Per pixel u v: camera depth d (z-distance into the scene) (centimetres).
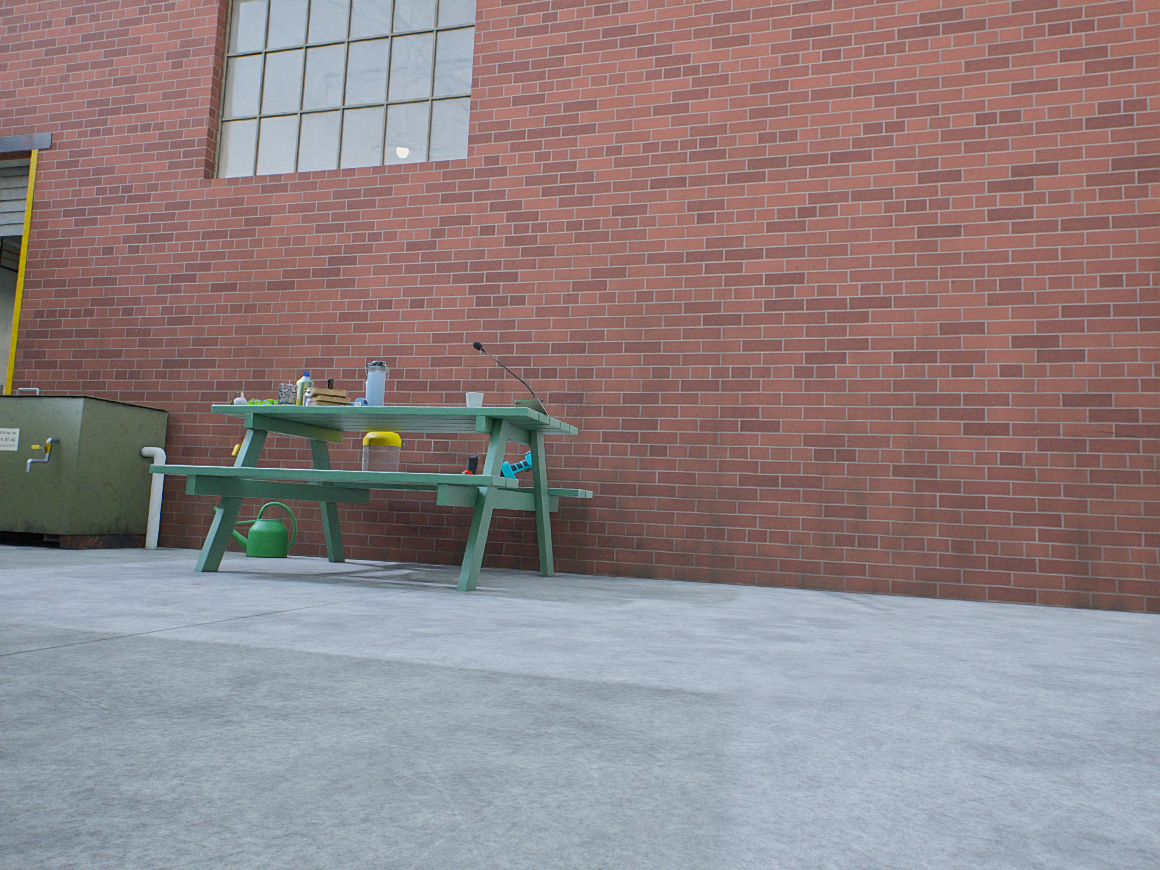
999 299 388.2
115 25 559.7
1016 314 385.4
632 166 446.2
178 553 454.1
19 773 89.2
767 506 407.1
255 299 504.7
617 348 437.3
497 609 257.7
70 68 566.7
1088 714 144.6
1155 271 371.7
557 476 438.8
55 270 551.1
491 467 333.1
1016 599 372.6
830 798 92.6
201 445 504.0
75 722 109.8
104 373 530.5
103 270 539.9
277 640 181.4
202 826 76.7
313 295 493.5
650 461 425.8
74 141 558.7
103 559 388.9
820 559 397.5
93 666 145.9
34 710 115.0
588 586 358.6
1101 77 386.6
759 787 95.2
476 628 213.6
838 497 398.3
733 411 416.8
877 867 74.4
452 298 467.6
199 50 537.6
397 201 484.5
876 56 416.4
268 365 496.8
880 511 392.4
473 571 316.5
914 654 204.7
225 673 144.5
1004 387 383.4
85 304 541.0
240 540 455.2
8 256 1271.0
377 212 487.5
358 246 488.5
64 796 83.0
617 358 436.7
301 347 491.9
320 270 494.1
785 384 411.1
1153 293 371.0
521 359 451.9
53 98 568.1
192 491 332.8
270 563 409.5
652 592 343.7
